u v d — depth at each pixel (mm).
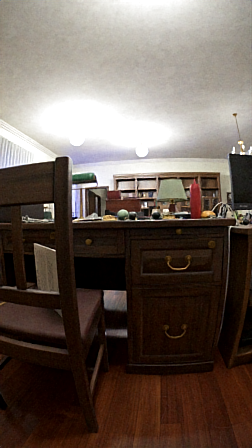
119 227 739
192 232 727
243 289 700
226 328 826
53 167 392
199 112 3745
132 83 2853
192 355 730
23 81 2406
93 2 1104
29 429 350
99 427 425
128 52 2060
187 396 570
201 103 3362
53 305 396
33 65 2077
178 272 746
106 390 647
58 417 451
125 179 7471
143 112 3914
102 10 1247
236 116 3654
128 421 460
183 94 3116
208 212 842
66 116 3903
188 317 734
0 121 3492
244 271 708
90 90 3010
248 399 448
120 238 769
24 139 4601
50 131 4568
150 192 7320
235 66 2040
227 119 3876
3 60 1760
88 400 391
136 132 5002
